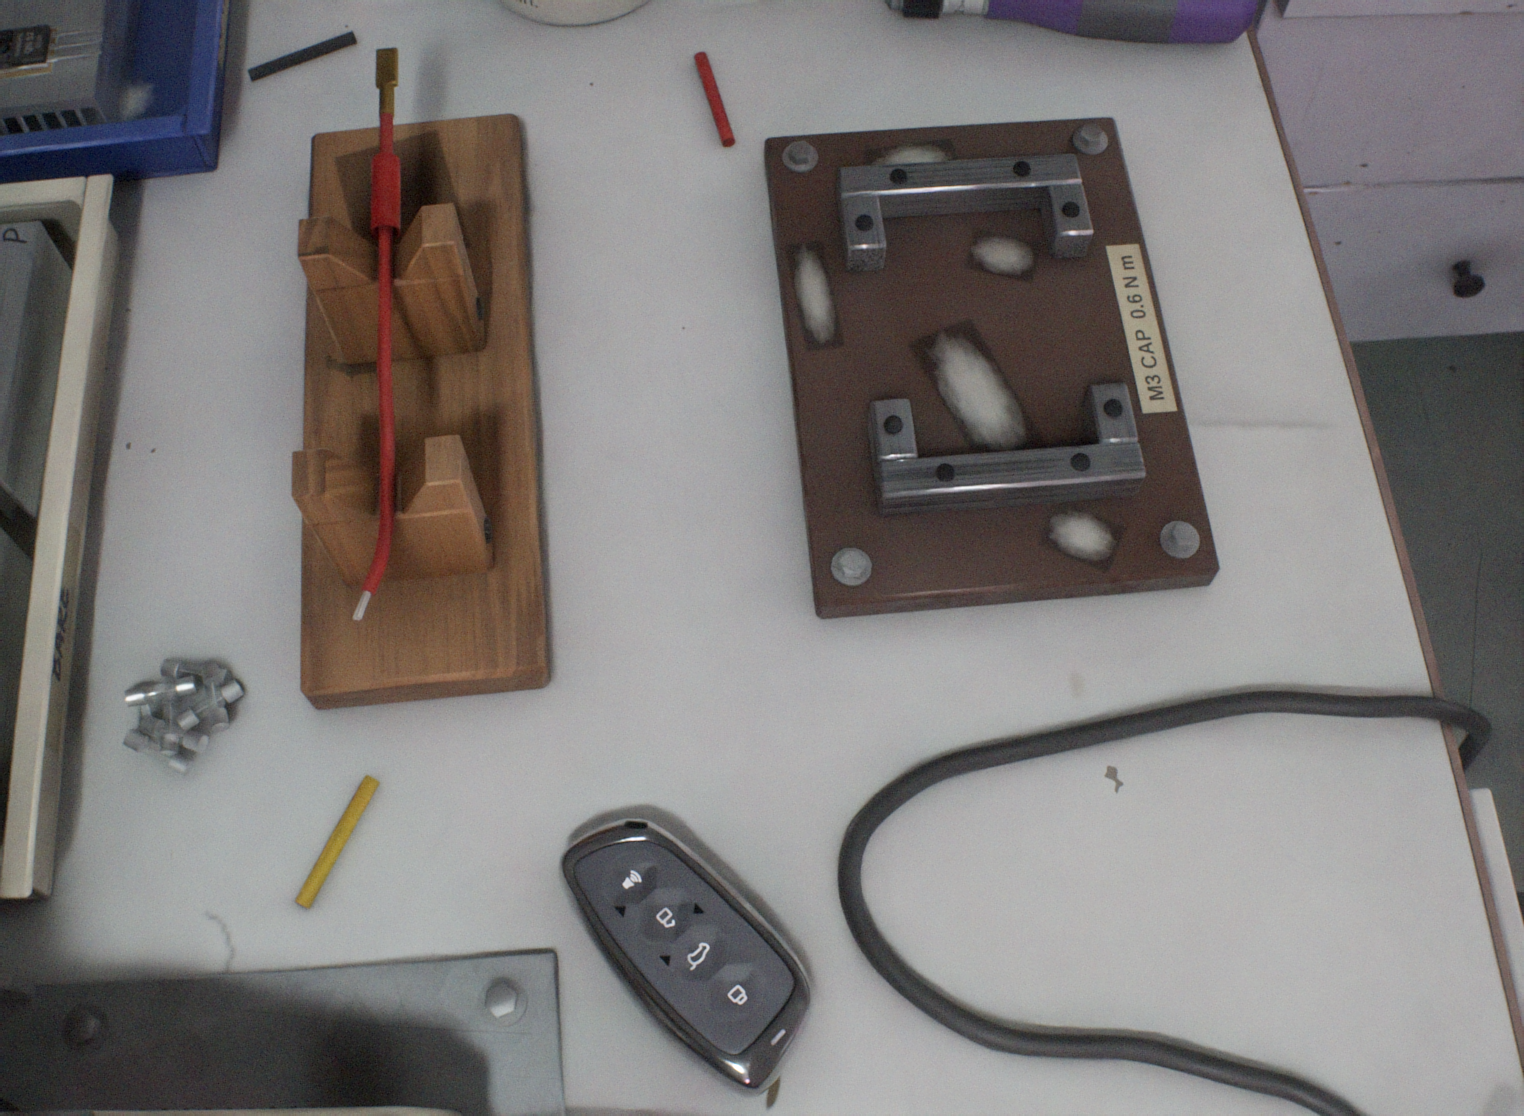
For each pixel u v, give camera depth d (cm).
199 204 53.7
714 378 51.0
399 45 56.7
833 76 56.1
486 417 48.5
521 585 46.3
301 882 44.2
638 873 43.1
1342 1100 42.0
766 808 45.3
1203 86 56.2
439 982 42.9
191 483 49.4
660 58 56.4
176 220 53.5
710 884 42.9
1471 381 147.7
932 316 50.6
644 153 54.7
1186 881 44.5
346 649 45.4
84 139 51.2
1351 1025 42.8
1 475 46.0
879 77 56.1
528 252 52.9
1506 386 147.5
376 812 45.1
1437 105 109.4
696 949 42.3
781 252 51.6
